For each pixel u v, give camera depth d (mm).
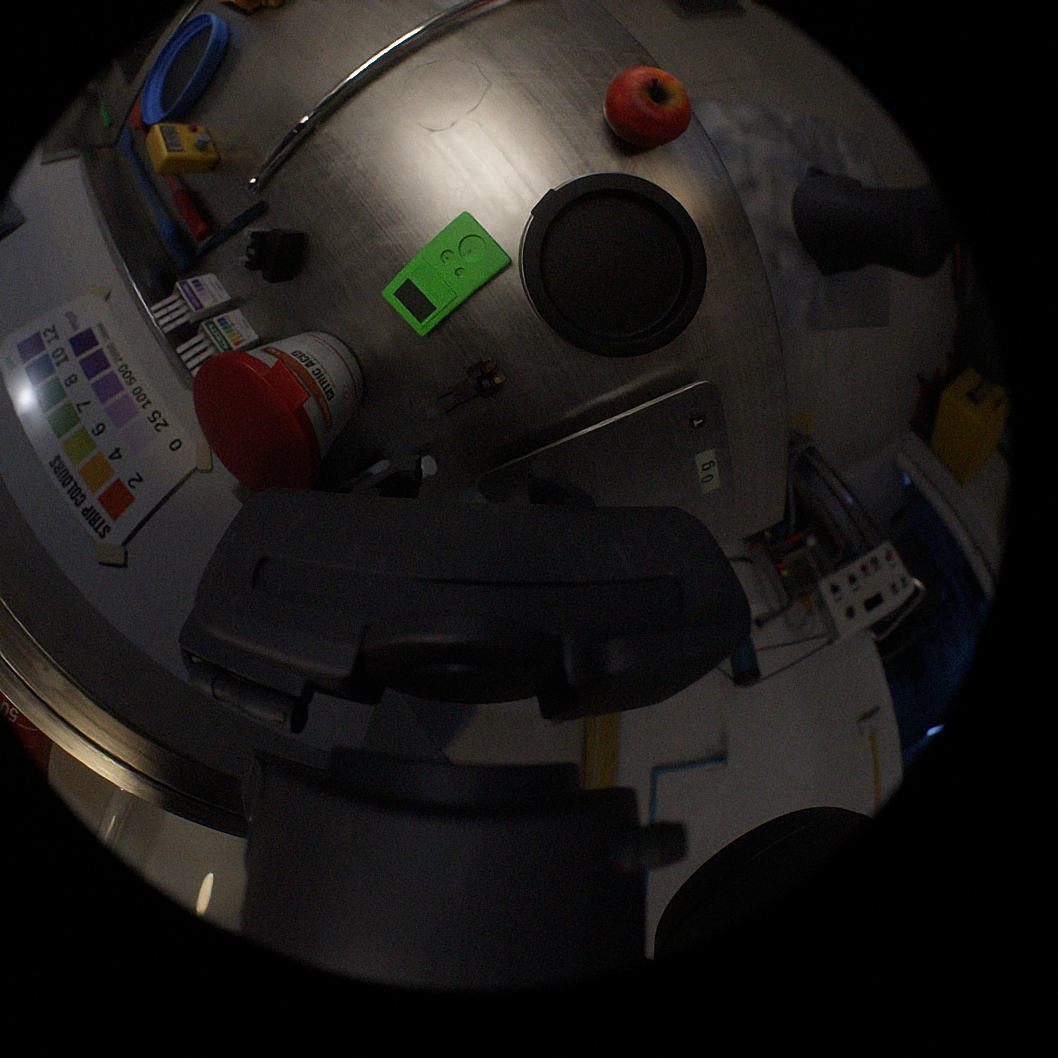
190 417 285
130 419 210
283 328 307
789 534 777
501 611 83
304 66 116
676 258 154
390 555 96
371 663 73
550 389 299
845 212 124
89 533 142
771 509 320
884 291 189
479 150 179
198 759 53
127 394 209
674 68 346
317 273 264
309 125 158
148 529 206
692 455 278
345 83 128
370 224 230
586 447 299
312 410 236
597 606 84
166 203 203
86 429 158
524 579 90
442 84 140
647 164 157
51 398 118
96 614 111
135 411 217
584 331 193
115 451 188
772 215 236
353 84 132
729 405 261
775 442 267
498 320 269
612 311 187
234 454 250
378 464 368
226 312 302
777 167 184
